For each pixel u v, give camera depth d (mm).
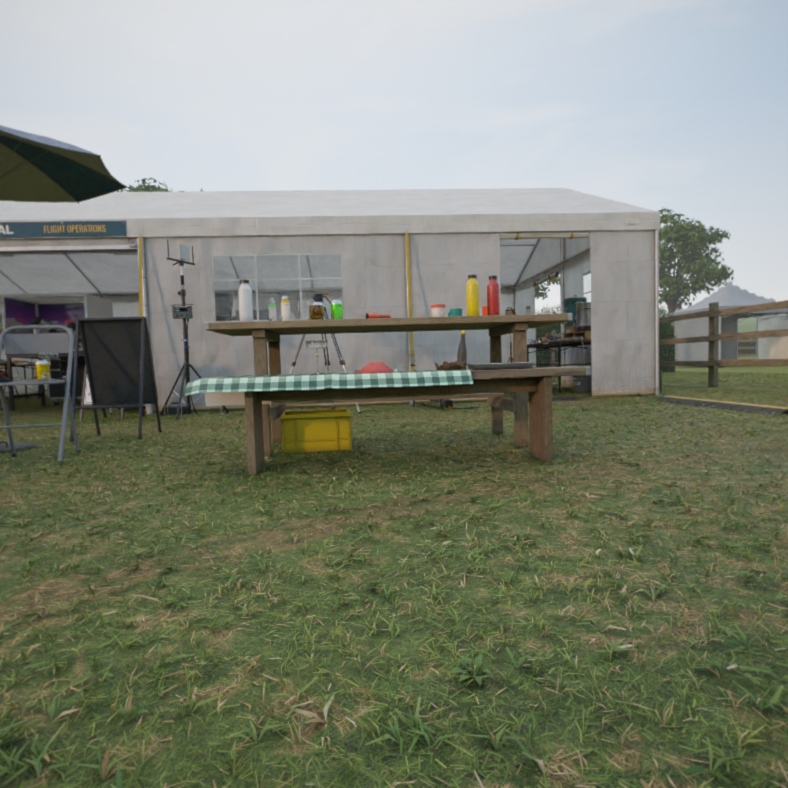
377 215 6580
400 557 1455
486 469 2520
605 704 813
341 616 1090
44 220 6326
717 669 881
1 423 5750
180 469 2841
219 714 817
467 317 3108
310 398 2737
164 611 1172
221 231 6469
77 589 1306
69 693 883
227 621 1085
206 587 1295
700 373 14187
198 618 1130
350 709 820
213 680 907
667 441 3275
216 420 5481
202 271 6511
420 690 862
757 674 877
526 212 6879
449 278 6715
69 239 6389
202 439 3946
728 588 1202
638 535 1575
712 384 8385
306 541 1612
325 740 727
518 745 732
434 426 4402
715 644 972
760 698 816
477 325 3355
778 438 3261
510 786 662
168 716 816
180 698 860
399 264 6668
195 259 6505
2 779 699
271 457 3107
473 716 774
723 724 762
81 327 4252
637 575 1288
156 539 1670
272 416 3112
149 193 9126
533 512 1844
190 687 889
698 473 2314
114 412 6985
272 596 1232
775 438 3188
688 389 7722
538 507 1905
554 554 1443
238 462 2991
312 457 3012
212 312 6545
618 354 6913
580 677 884
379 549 1523
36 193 4386
